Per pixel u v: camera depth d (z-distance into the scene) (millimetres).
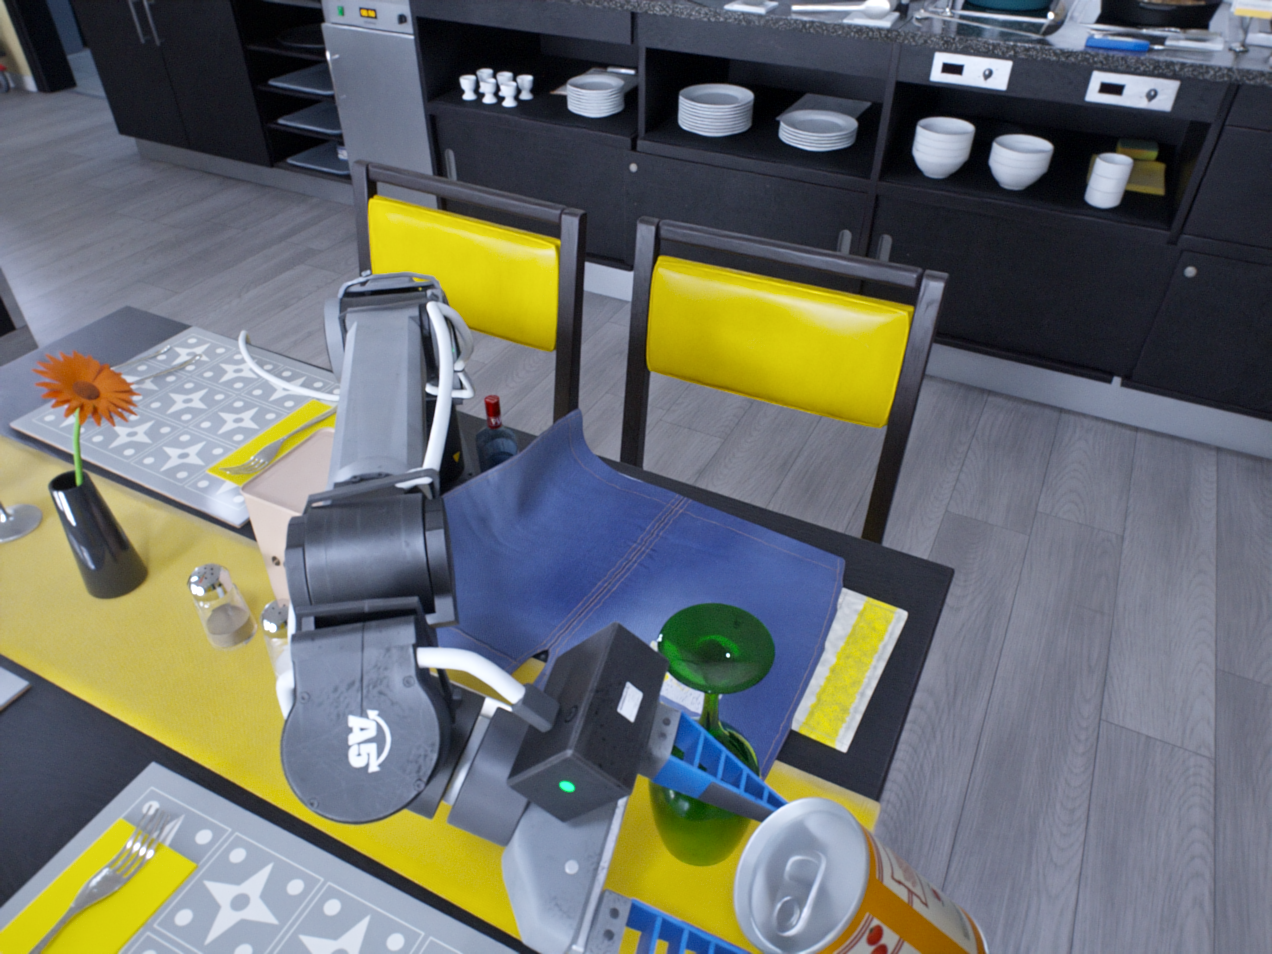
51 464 1022
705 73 2829
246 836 669
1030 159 2171
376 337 589
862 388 1263
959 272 2358
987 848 1464
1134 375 2279
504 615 841
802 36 2188
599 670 360
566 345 1422
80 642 818
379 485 426
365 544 405
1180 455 2298
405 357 565
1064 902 1396
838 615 846
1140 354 2259
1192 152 2160
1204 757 1601
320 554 401
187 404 1112
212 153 3659
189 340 1233
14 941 606
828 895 399
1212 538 2053
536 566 890
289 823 682
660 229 1297
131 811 684
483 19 2551
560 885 381
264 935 613
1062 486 2196
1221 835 1485
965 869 1436
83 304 2887
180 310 2860
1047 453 2301
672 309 1332
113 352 1217
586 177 2714
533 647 813
